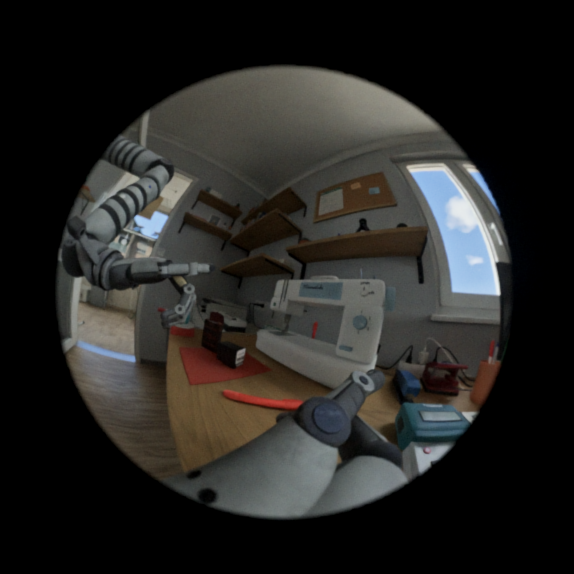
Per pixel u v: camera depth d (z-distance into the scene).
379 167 0.548
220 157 0.965
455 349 0.189
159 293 0.866
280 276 1.014
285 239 1.098
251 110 0.395
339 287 0.305
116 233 0.095
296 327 0.788
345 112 0.316
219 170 1.089
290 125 0.575
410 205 0.410
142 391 0.404
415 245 0.338
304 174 1.175
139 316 0.725
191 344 0.292
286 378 0.260
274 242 1.208
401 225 0.345
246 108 0.365
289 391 0.207
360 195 0.644
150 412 0.302
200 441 0.057
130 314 1.430
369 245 0.473
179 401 0.098
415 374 0.241
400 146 0.372
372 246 0.472
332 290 0.317
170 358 0.184
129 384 0.363
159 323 0.860
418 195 0.398
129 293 1.487
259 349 0.409
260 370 0.273
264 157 1.010
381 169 0.537
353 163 0.730
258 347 0.412
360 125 0.395
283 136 0.714
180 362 0.189
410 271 0.411
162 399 0.467
